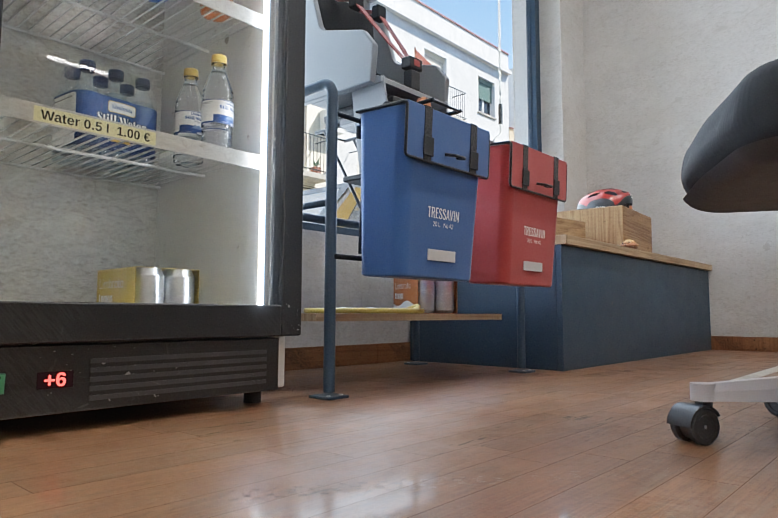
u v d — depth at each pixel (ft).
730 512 1.844
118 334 3.163
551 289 6.536
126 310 3.201
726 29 10.564
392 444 2.786
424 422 3.352
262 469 2.334
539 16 11.880
